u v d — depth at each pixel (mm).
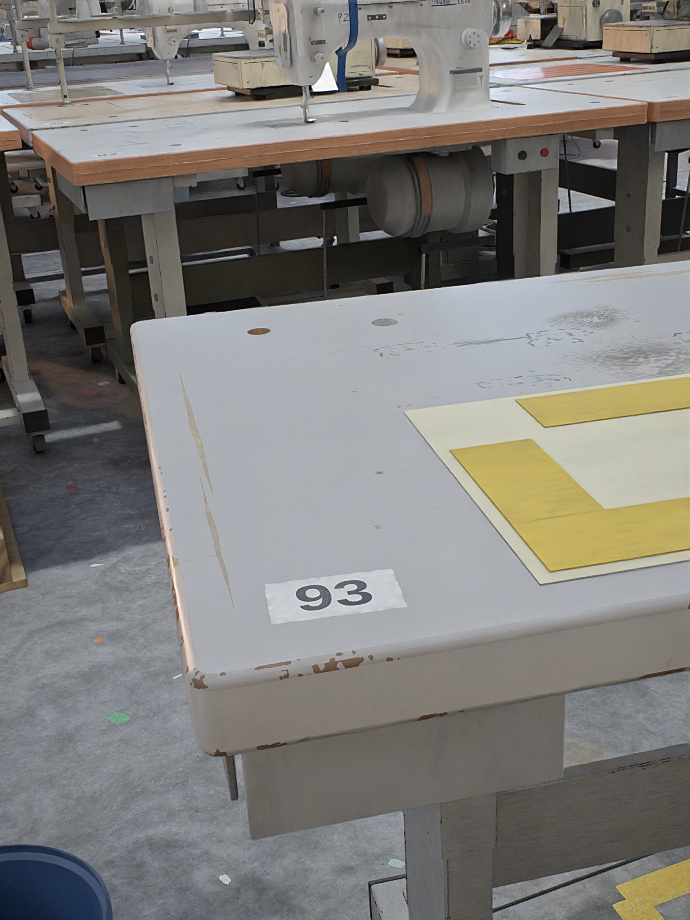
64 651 1868
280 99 2679
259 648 459
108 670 1808
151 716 1687
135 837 1447
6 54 5185
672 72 2801
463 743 505
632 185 2635
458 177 2372
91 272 4097
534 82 2764
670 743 1566
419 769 505
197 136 2085
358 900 1328
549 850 1042
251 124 2222
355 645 457
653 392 704
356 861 1387
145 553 2180
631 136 2335
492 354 798
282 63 2146
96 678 1789
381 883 1185
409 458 633
